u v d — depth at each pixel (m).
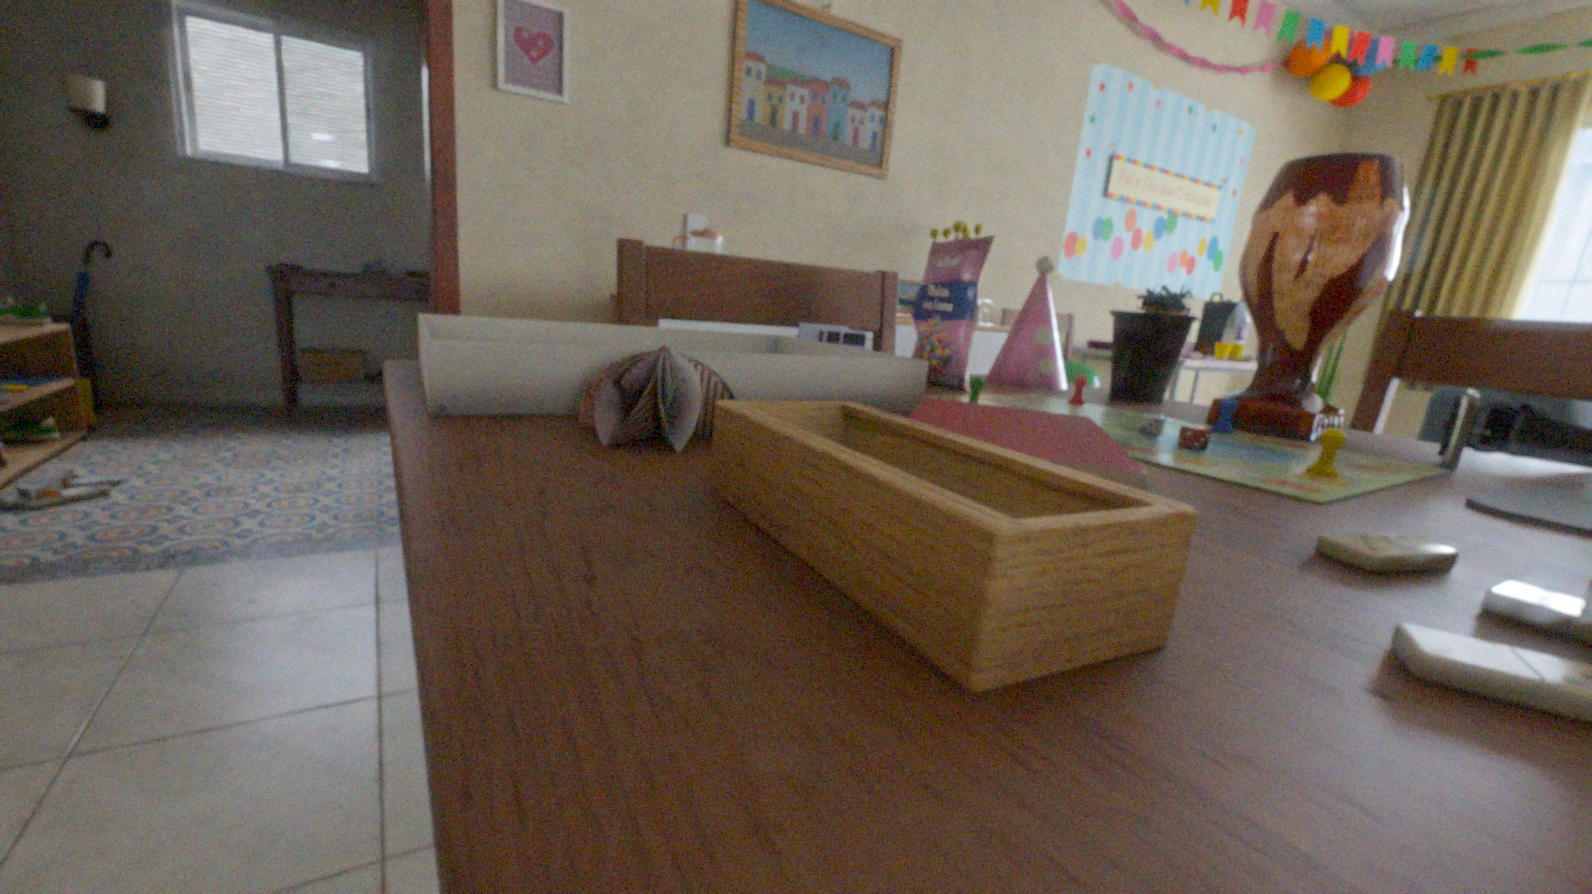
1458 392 1.613
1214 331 3.749
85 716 1.223
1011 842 0.111
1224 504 0.349
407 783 1.129
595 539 0.228
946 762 0.129
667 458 0.346
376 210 3.947
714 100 2.254
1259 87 3.780
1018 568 0.150
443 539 0.217
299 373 3.946
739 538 0.240
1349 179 0.574
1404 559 0.263
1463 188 3.832
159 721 1.227
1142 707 0.154
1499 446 0.552
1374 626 0.211
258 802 1.064
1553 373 0.752
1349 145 4.339
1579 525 0.353
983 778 0.126
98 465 2.609
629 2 2.053
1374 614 0.220
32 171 3.226
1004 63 2.833
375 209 3.943
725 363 0.481
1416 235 4.025
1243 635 0.196
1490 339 0.797
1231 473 0.422
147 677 1.349
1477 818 0.126
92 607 1.590
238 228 3.655
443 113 1.870
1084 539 0.158
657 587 0.195
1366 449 0.588
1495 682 0.170
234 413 3.653
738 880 0.099
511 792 0.112
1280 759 0.139
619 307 0.785
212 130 3.609
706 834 0.107
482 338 0.645
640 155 2.176
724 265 0.838
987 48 2.770
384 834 1.024
